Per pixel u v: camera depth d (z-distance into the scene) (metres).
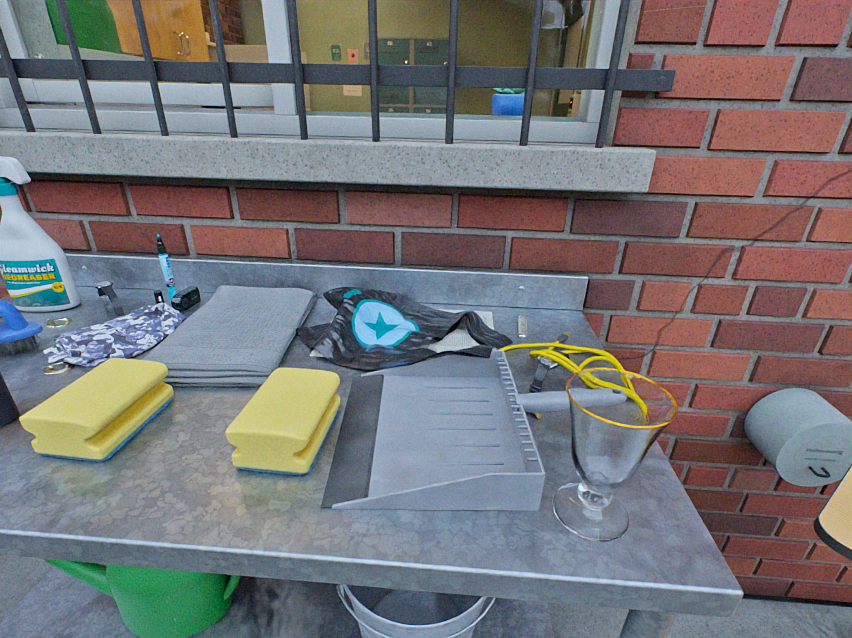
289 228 0.903
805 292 0.873
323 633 0.904
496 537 0.419
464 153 0.765
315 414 0.495
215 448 0.519
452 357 0.646
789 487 1.088
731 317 0.915
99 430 0.480
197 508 0.442
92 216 0.923
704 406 1.005
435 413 0.580
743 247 0.849
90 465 0.491
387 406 0.591
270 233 0.903
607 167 0.758
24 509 0.437
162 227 0.913
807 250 0.838
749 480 1.088
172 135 0.823
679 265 0.868
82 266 0.937
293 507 0.446
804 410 0.901
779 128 0.754
